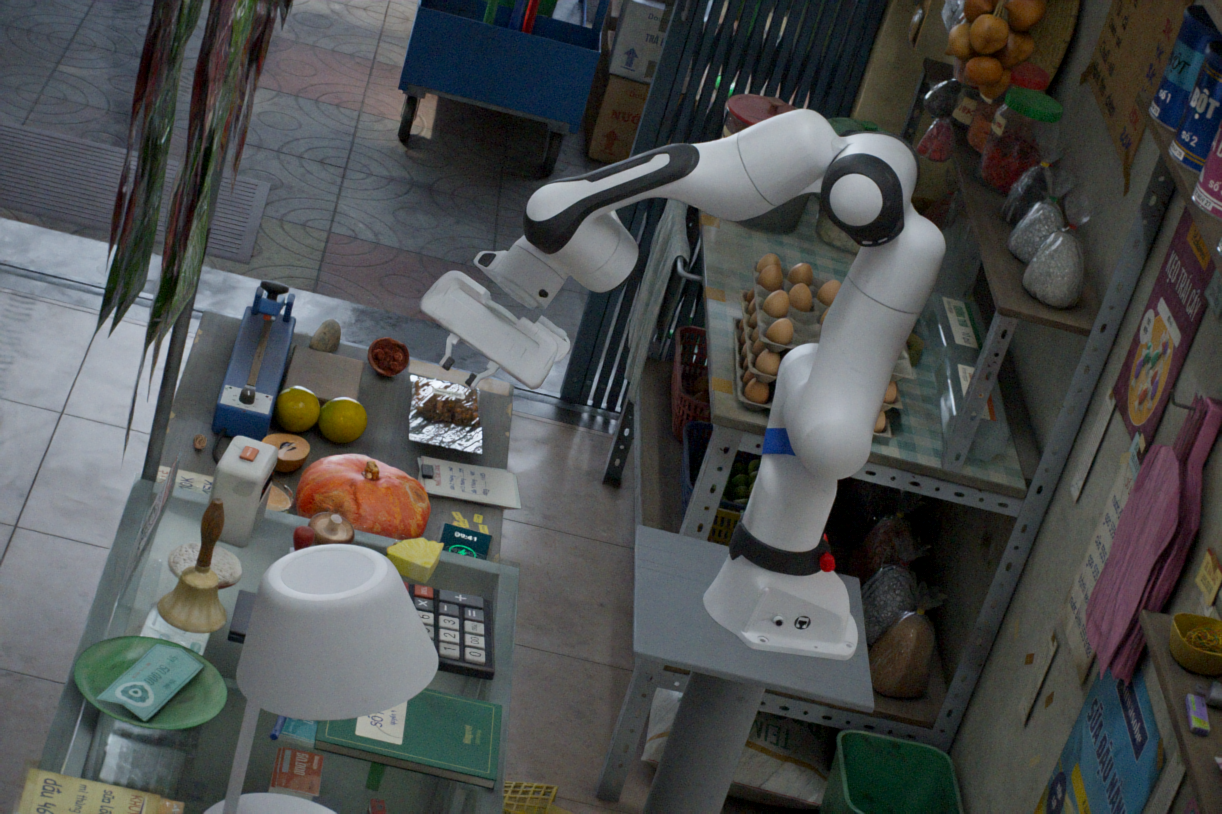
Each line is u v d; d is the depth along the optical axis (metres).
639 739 4.664
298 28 7.316
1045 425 4.335
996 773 4.129
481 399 3.993
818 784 4.530
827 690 3.499
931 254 3.328
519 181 6.762
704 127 5.428
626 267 3.474
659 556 3.695
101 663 2.844
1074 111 4.614
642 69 6.905
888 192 3.252
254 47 2.355
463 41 6.588
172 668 2.845
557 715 4.662
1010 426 4.375
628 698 4.378
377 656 2.442
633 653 3.463
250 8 1.720
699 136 5.422
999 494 4.186
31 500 4.811
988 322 4.743
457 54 6.605
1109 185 4.290
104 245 5.808
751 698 3.642
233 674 3.358
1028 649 4.124
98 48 6.807
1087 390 4.094
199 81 1.564
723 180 3.352
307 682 2.432
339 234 6.188
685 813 3.725
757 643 3.541
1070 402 4.104
